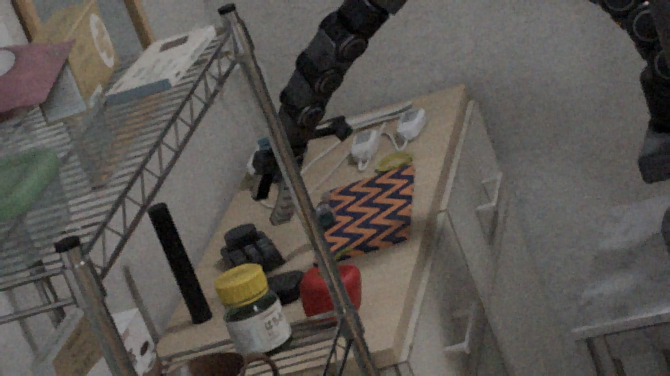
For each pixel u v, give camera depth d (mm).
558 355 3260
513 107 3217
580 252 3298
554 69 3182
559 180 3254
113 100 1963
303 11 3208
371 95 3246
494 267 2981
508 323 2952
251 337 2151
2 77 1841
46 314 2340
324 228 2777
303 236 2789
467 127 3064
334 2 3194
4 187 1601
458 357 2596
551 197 3268
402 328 2401
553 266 3315
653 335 2575
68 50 1907
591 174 3242
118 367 1571
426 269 2590
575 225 3281
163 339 2615
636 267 2711
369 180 2898
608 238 2837
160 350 2583
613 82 3175
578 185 3253
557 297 3336
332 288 2204
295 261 2709
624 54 3155
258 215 2943
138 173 1723
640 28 2564
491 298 2886
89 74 2000
